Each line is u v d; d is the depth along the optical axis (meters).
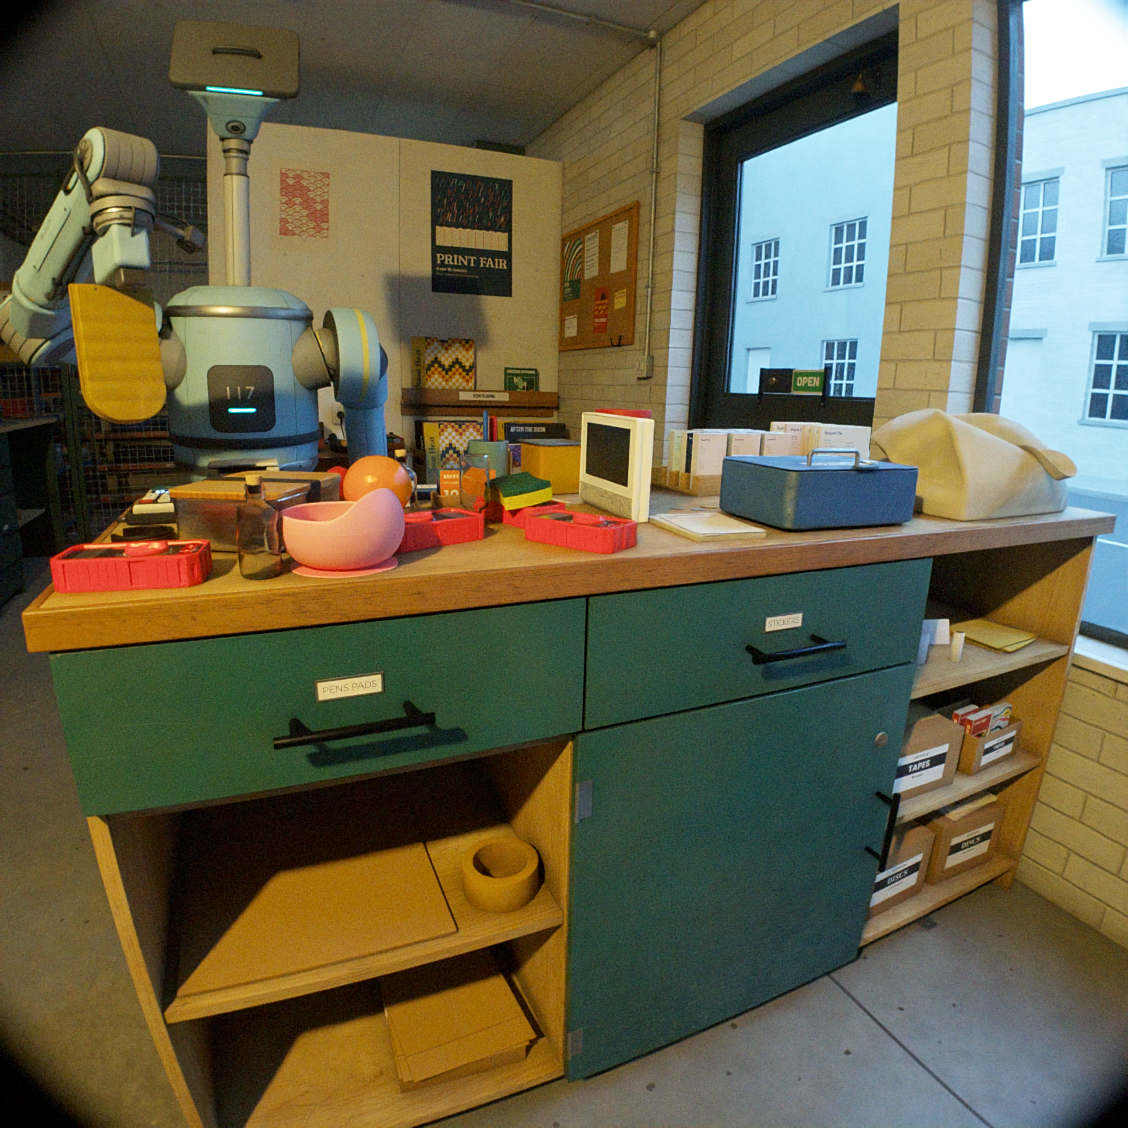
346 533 0.638
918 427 1.167
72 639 0.539
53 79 2.570
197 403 1.328
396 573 0.676
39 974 1.084
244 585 0.619
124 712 0.575
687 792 0.887
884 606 0.972
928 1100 0.947
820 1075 1.010
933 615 1.471
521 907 0.881
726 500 1.046
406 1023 0.968
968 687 1.515
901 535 0.947
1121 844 1.247
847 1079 0.999
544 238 3.468
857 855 1.090
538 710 0.760
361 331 1.411
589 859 0.842
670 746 0.856
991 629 1.356
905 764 1.180
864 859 1.103
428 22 2.416
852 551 0.910
